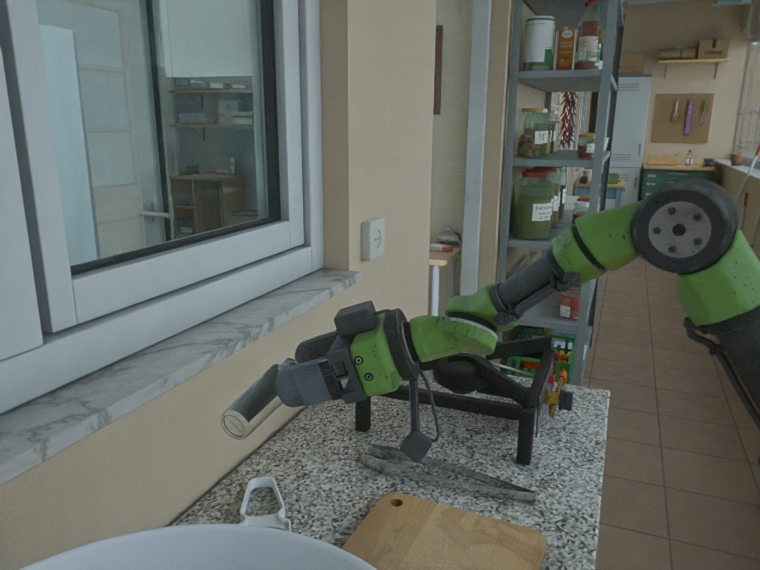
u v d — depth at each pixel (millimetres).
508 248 3067
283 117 1119
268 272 1083
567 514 822
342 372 560
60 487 640
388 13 1328
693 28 7294
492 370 998
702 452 2661
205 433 865
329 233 1267
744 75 7218
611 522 2186
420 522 777
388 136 1401
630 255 465
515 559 713
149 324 818
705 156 7554
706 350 3868
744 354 440
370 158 1316
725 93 7327
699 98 7420
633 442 2737
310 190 1200
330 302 1202
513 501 849
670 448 2693
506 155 2673
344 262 1270
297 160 1169
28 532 610
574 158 2741
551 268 508
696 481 2444
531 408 930
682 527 2164
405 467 930
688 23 7301
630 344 3961
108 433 695
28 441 582
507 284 539
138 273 811
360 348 549
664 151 7705
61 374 695
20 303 638
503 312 537
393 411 1111
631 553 2030
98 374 736
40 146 658
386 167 1408
